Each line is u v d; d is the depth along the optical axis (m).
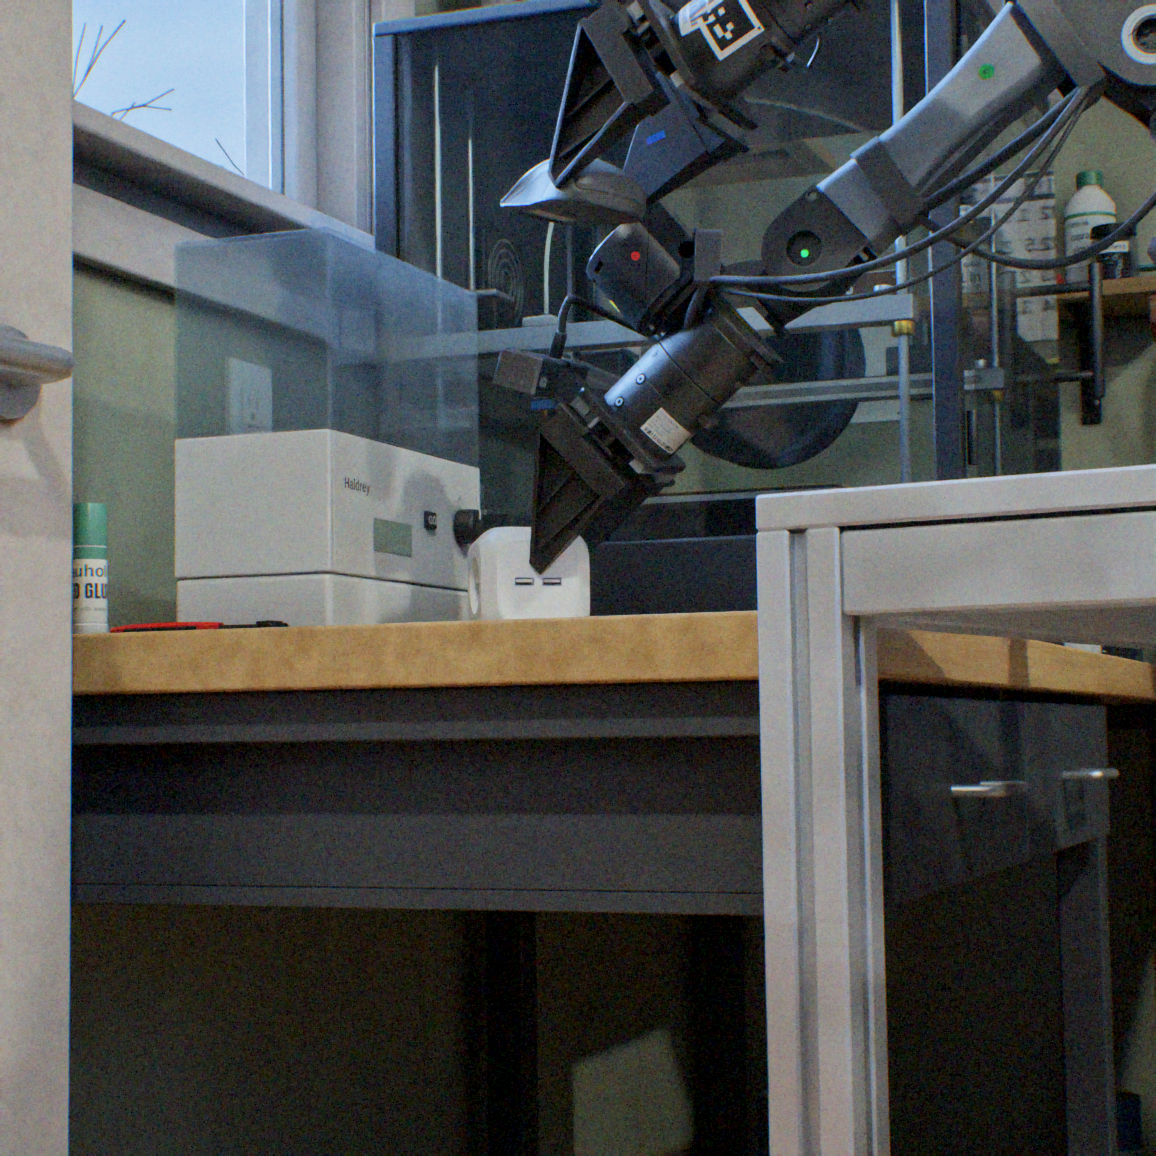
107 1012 1.627
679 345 1.473
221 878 1.337
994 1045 2.824
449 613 1.639
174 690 1.295
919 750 1.270
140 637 1.305
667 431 1.483
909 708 1.250
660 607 1.705
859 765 0.970
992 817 1.466
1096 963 1.986
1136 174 2.828
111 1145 1.625
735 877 1.218
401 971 2.084
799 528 0.967
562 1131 2.444
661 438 1.484
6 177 1.247
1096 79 1.397
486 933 2.206
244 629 1.281
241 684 1.278
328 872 1.311
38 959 1.239
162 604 1.718
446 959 2.179
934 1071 2.850
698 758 1.231
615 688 1.212
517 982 2.190
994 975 2.829
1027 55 1.425
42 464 1.261
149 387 1.713
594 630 1.199
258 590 1.483
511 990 2.192
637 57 1.321
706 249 1.474
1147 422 2.803
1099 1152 1.975
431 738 1.251
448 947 2.184
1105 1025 1.980
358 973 2.002
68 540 1.276
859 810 0.969
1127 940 2.772
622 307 1.498
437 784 1.288
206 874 1.341
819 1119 0.946
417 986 2.115
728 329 1.464
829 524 0.959
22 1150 1.222
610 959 2.605
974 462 1.636
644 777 1.242
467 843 1.279
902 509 0.940
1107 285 2.674
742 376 1.479
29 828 1.238
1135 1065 2.759
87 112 1.559
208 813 1.343
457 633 1.229
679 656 1.181
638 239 1.485
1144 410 2.805
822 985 0.948
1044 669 1.628
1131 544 0.889
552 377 1.498
